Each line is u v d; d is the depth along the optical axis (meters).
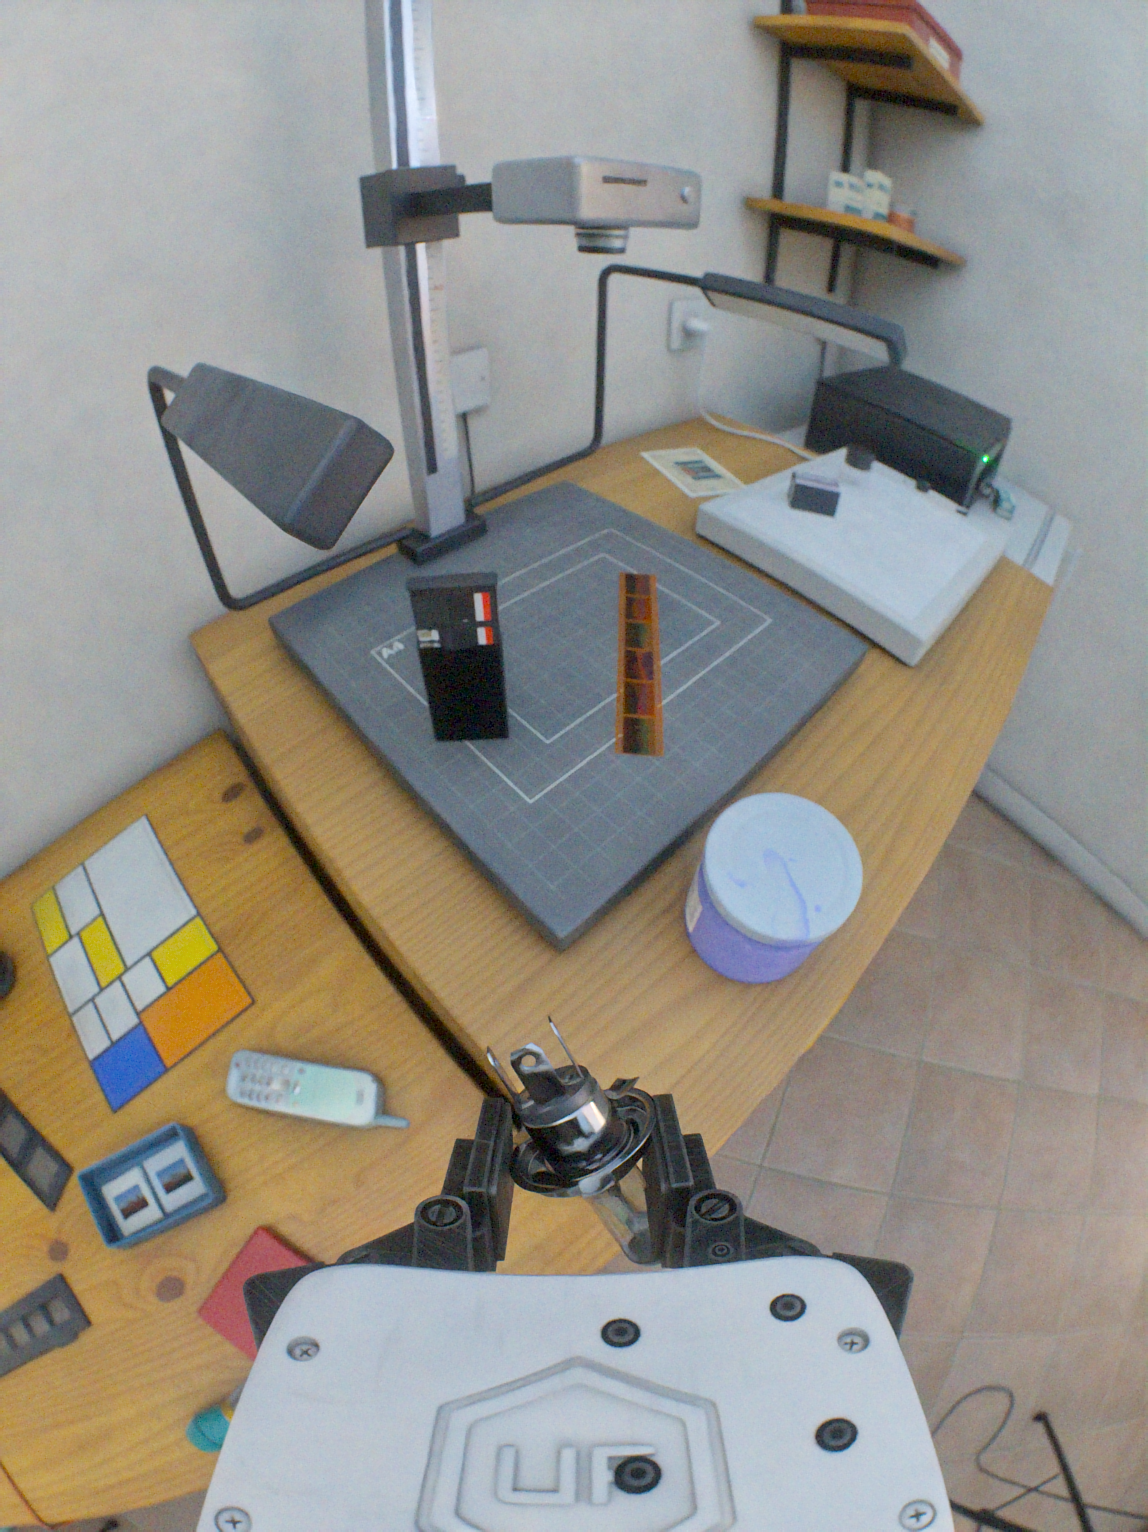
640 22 0.391
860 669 0.545
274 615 0.561
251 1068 0.420
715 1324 0.061
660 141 0.555
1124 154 0.344
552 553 0.613
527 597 0.564
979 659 0.559
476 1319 0.065
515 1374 0.054
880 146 0.743
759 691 0.482
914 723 0.499
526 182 0.235
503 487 0.640
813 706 0.476
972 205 0.697
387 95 0.274
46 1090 0.393
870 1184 0.886
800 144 0.677
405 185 0.334
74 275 0.300
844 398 0.840
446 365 0.485
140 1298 0.282
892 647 0.549
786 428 1.217
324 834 0.435
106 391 0.390
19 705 0.482
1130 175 0.368
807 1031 0.334
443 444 0.540
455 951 0.378
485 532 0.637
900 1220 0.820
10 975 0.455
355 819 0.444
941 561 0.610
